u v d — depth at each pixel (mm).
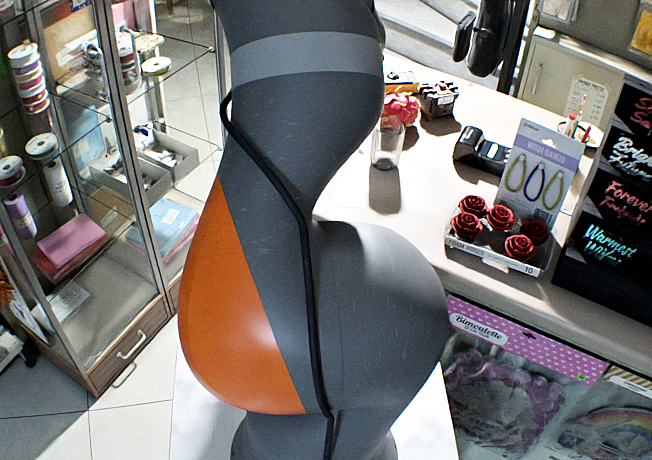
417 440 775
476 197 1049
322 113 424
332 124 428
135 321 1738
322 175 437
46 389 1690
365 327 417
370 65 443
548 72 1903
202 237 442
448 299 1069
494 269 979
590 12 1761
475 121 1318
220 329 423
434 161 1195
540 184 1020
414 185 1135
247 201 424
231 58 462
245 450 662
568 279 929
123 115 1341
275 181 409
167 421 1657
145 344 1845
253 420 598
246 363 421
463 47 2043
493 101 1393
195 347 436
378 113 466
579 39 1855
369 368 424
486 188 1139
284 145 422
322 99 422
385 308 423
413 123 1296
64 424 1605
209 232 437
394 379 443
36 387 1690
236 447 712
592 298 923
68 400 1671
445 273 977
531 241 988
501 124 1317
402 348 431
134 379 1758
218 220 434
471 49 1990
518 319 974
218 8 463
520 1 1771
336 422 539
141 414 1666
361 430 534
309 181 430
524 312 928
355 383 428
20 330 1764
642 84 853
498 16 1852
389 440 685
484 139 1203
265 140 425
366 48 440
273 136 424
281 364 416
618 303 895
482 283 955
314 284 420
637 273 873
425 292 449
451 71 2569
